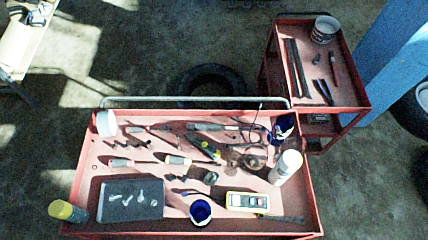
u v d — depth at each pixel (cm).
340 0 282.2
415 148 192.1
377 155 189.0
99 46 244.4
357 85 134.0
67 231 85.2
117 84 221.3
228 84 220.7
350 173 181.9
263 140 107.5
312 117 152.3
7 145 191.5
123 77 225.2
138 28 257.4
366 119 190.7
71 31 254.7
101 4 276.4
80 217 86.3
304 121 157.2
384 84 153.2
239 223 91.4
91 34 252.7
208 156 104.3
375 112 181.8
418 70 142.2
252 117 113.9
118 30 255.8
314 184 177.8
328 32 143.1
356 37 252.5
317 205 170.6
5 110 207.2
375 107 176.0
